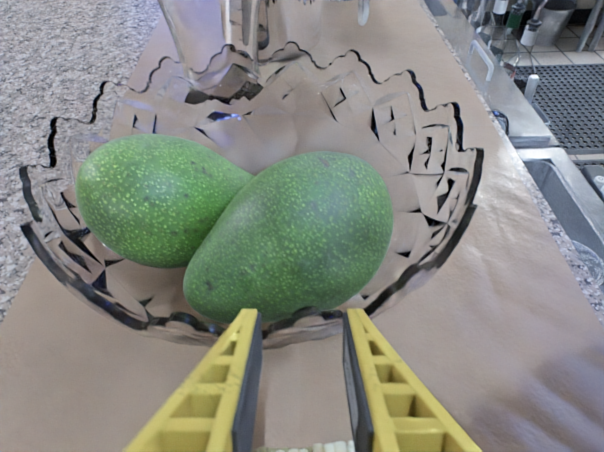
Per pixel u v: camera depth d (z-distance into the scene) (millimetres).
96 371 207
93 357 212
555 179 794
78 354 214
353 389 89
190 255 208
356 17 504
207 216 201
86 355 213
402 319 223
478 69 1042
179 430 71
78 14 531
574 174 785
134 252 199
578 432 184
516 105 926
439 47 444
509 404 192
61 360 212
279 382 201
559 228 267
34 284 244
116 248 200
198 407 81
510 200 284
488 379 201
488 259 250
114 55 449
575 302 228
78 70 427
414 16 502
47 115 371
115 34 487
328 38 465
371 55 435
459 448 67
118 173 188
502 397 195
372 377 84
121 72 423
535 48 2868
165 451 72
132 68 428
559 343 212
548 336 215
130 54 450
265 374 203
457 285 238
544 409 191
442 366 205
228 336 100
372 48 446
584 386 197
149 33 487
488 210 278
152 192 189
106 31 493
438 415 74
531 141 858
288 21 401
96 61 440
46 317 229
